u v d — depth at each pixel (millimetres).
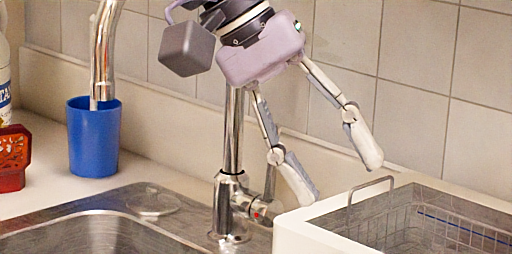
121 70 1612
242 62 711
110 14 1107
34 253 1345
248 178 1304
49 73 1720
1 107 1516
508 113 1170
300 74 1366
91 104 1502
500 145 1184
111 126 1489
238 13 698
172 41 642
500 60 1164
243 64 711
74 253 1389
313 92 1357
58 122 1730
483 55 1177
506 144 1179
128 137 1613
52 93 1725
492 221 1013
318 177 1363
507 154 1180
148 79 1573
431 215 1060
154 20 1539
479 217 1022
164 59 642
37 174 1512
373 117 1298
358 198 1016
